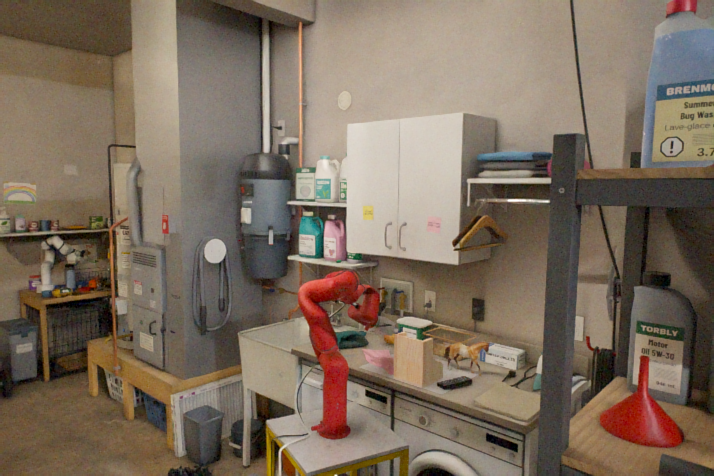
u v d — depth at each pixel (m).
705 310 1.024
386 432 1.995
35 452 3.355
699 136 0.850
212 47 3.367
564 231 0.728
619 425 0.817
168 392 3.366
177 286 3.386
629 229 1.047
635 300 0.980
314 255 3.243
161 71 3.330
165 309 3.522
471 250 2.464
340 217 3.310
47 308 5.042
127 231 3.997
